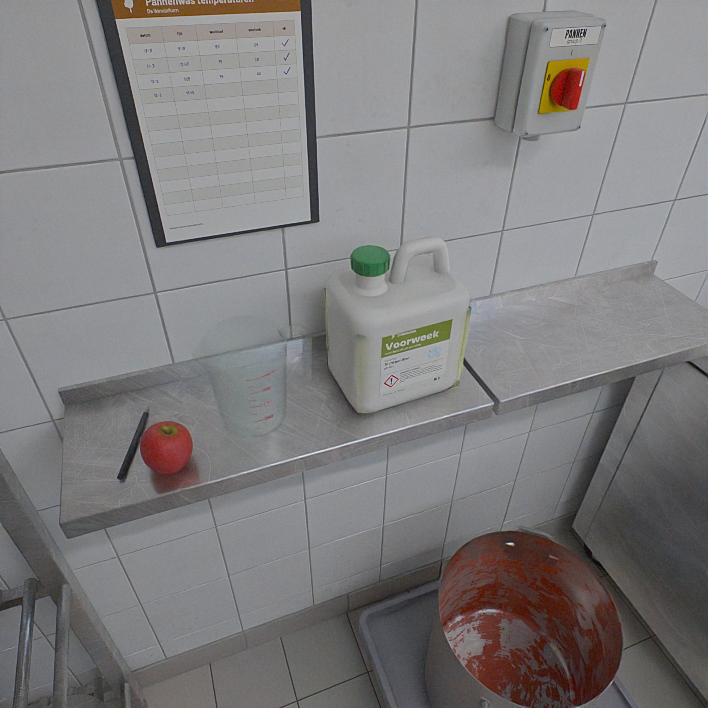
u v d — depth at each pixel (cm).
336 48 71.5
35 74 61.9
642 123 96.7
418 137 83.0
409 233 92.7
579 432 152.0
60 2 59.0
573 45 74.3
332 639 158.4
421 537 154.9
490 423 134.1
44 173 68.0
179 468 75.3
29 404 86.0
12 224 70.1
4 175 66.6
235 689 148.1
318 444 81.4
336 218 86.1
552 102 78.3
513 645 140.9
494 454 143.0
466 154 87.7
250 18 65.4
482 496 153.6
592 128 93.4
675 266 123.8
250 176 76.5
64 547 107.1
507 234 100.6
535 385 92.0
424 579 169.7
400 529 148.3
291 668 152.3
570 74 75.0
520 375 93.9
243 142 73.5
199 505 113.9
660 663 154.4
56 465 94.8
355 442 82.0
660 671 152.8
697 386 117.6
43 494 97.5
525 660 138.1
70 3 59.3
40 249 73.0
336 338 85.3
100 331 83.1
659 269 122.4
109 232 75.0
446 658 111.2
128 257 77.9
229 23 64.9
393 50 74.2
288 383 91.7
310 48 69.7
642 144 99.5
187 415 85.7
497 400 89.7
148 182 72.2
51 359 82.9
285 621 154.1
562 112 80.3
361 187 84.5
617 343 101.1
